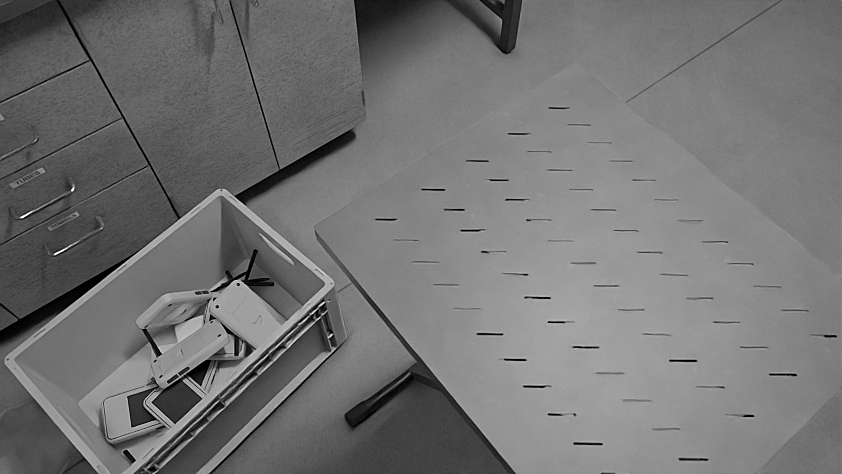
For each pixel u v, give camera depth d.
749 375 0.866
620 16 2.411
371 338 1.797
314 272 1.542
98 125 1.456
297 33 1.627
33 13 1.206
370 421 1.686
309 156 2.101
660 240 0.966
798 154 2.101
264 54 1.609
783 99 2.214
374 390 1.726
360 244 0.964
